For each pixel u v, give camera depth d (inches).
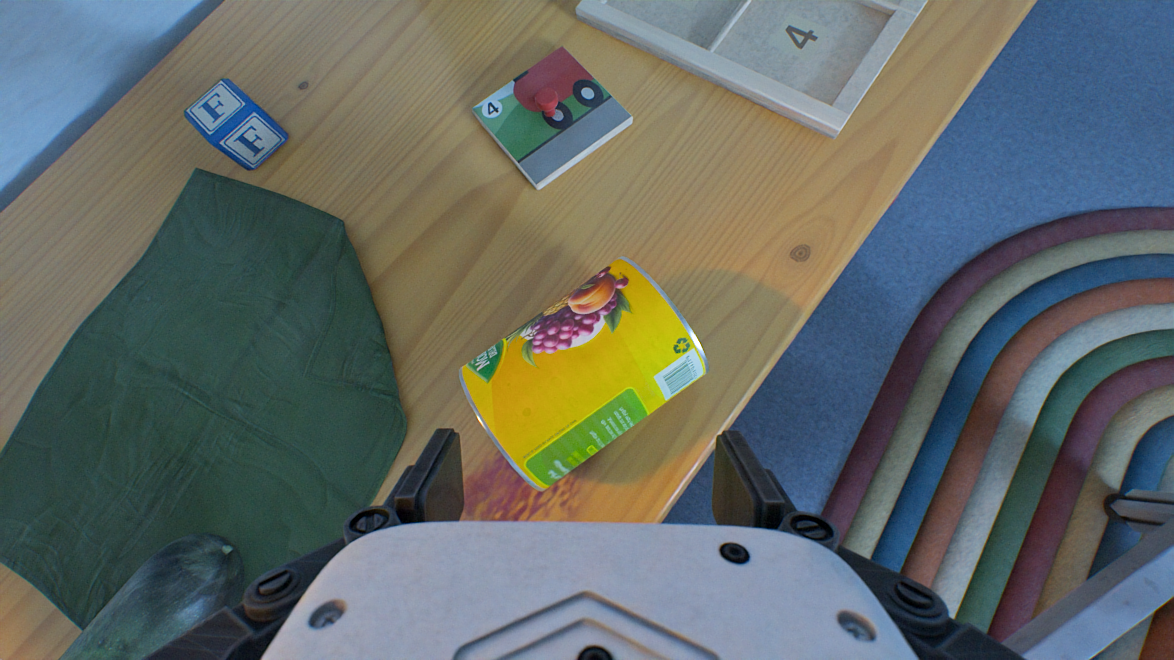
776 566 3.40
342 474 11.66
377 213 13.56
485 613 3.02
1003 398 28.62
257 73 15.48
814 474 28.99
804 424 29.79
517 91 13.75
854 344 30.69
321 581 3.38
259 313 13.12
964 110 33.97
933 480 27.94
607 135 13.07
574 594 3.15
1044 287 30.02
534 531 3.74
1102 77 33.41
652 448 11.03
